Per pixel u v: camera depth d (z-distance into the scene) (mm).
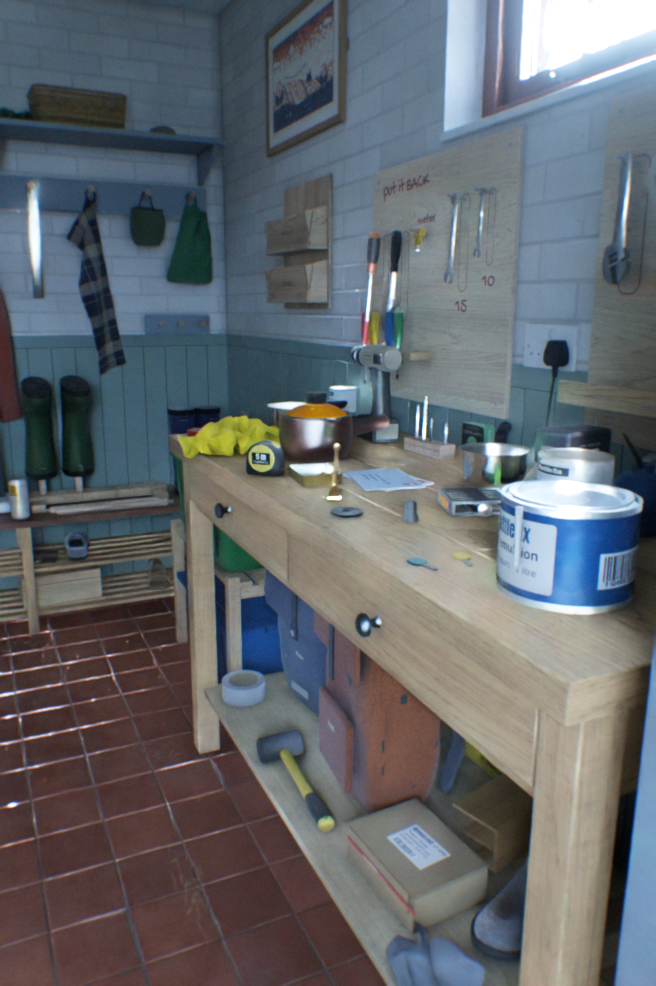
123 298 3204
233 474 1533
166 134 2885
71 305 3124
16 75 2871
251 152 2934
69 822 1875
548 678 708
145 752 2177
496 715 842
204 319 3347
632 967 645
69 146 2997
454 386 1827
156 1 3000
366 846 1395
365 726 1506
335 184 2320
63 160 2999
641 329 1306
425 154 1869
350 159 2219
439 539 1108
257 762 1780
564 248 1472
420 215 1890
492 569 981
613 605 846
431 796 1659
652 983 626
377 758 1515
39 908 1605
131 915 1590
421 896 1282
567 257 1467
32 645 2856
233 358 3363
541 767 779
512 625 808
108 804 1944
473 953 1253
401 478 1476
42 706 2420
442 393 1876
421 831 1435
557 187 1473
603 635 784
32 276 2989
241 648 2266
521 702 800
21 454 3164
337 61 2213
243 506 1589
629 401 1234
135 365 3281
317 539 1170
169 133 2993
